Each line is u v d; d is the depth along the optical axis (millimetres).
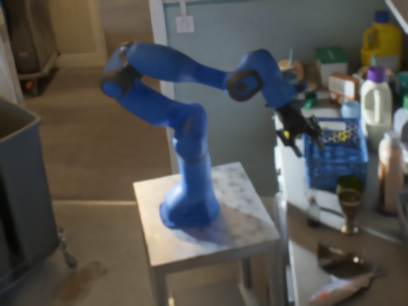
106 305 2653
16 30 4573
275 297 1951
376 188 1830
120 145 3881
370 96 1990
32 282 2849
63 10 5000
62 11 5006
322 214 1757
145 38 5565
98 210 3287
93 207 3318
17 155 2568
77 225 3194
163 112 1873
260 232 1898
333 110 2287
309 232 1695
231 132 2900
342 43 2614
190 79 1804
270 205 3010
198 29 2717
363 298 1458
